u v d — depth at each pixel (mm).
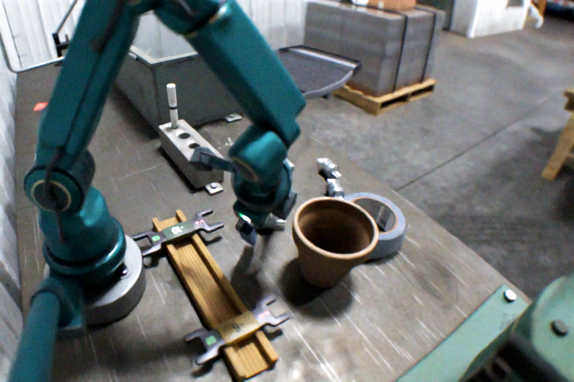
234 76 270
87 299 431
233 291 435
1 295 522
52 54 2507
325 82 1305
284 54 1652
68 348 421
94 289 432
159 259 529
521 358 114
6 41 1757
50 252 434
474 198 1497
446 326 332
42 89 1289
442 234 449
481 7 3750
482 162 1716
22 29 2351
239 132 805
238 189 373
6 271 544
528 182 1473
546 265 1038
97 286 435
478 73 2855
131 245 499
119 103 1050
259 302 403
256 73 270
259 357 365
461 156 1808
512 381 164
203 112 845
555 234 1141
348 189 581
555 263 1026
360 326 371
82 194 362
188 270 493
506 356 124
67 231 381
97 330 440
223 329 381
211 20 246
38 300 282
